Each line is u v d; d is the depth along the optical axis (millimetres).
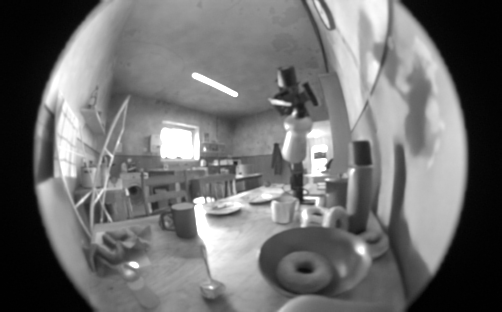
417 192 104
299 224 404
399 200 179
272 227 405
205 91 2778
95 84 545
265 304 119
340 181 461
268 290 150
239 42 1418
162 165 2897
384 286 59
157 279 138
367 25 118
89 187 486
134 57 1109
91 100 474
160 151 2863
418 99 77
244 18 981
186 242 299
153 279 133
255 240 330
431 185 61
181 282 151
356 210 261
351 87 619
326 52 1198
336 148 1088
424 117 73
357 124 691
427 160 78
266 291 148
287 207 422
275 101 325
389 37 72
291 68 329
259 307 113
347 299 82
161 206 2443
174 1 502
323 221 271
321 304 62
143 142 2483
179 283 147
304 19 910
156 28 797
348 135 1014
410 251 68
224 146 4759
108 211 949
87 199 437
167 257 216
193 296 124
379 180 349
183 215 318
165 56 1391
